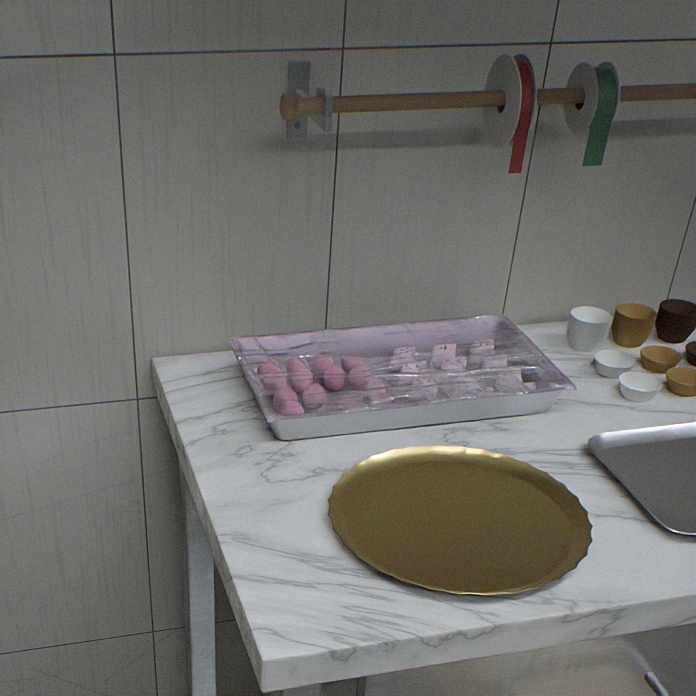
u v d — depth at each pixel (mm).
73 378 1289
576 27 1172
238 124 1146
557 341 1358
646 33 1197
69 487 1387
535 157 1258
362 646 885
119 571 1498
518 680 983
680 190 1336
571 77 1131
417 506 1047
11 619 1503
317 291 1297
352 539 999
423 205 1261
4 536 1410
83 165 1132
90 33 1053
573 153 1267
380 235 1271
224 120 1140
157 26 1065
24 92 1072
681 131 1285
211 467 1096
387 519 1027
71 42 1054
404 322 1357
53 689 1611
